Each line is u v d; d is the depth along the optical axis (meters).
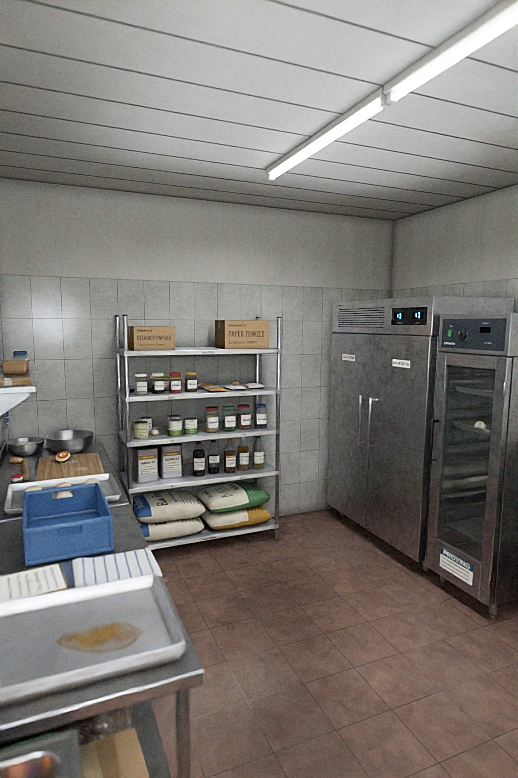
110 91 2.072
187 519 3.739
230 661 2.565
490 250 3.610
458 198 3.780
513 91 2.049
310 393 4.467
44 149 2.770
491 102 2.151
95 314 3.653
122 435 3.619
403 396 3.425
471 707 2.267
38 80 1.982
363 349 3.837
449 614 2.995
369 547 3.890
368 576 3.442
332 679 2.440
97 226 3.587
